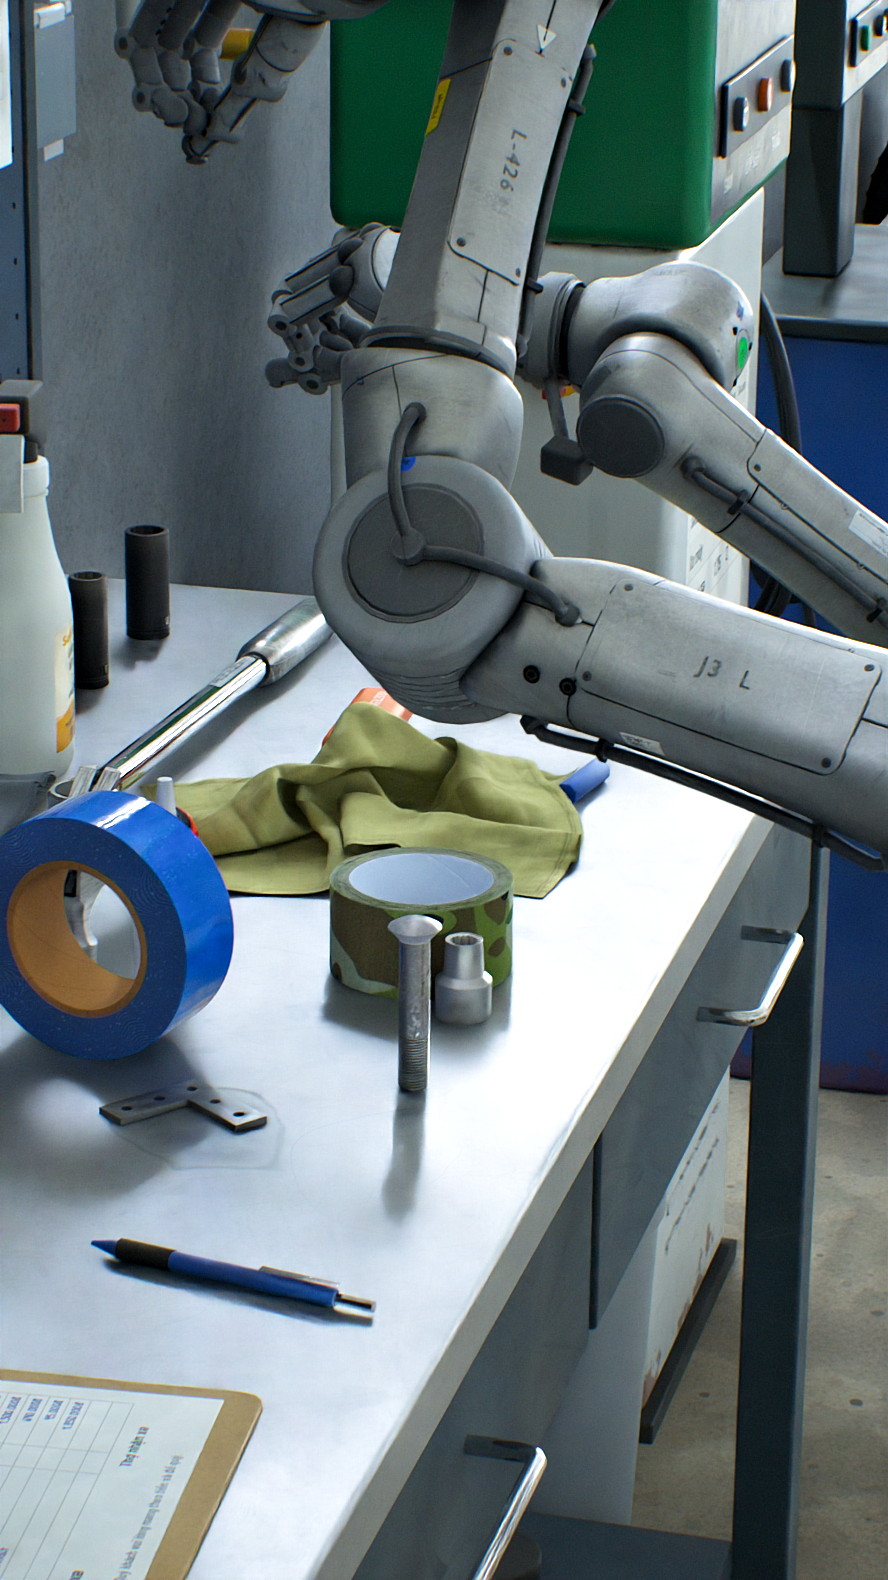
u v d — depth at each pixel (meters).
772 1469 2.878
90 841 1.952
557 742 1.733
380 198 3.147
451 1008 2.041
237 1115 1.924
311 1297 1.729
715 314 2.093
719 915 2.279
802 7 3.856
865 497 3.979
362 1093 1.957
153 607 2.686
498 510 1.715
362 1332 1.708
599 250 3.128
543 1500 3.108
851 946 4.142
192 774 2.423
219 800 2.374
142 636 2.693
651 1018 2.099
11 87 2.702
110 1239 1.775
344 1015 2.054
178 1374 1.669
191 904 1.951
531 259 1.827
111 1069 1.982
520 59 1.816
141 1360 1.681
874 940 4.133
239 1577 1.511
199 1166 1.871
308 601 2.674
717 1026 2.383
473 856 2.138
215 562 3.468
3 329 2.732
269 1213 1.823
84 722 2.520
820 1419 3.501
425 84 3.106
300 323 2.158
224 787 2.396
